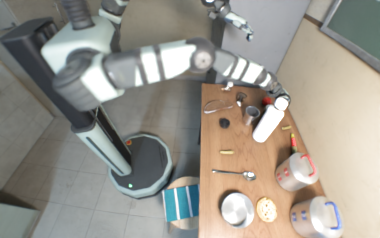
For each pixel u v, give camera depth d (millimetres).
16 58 319
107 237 949
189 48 319
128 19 1557
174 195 790
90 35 352
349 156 469
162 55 309
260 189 562
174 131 1616
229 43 892
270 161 644
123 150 959
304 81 740
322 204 412
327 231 364
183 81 2192
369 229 368
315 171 450
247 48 910
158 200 1158
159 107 1829
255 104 881
